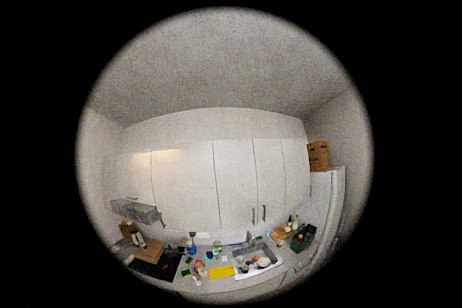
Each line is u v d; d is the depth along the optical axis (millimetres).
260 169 619
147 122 891
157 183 518
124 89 311
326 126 711
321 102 626
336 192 339
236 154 615
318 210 490
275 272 241
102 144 420
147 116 828
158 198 500
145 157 531
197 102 871
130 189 462
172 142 899
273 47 238
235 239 789
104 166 415
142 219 338
